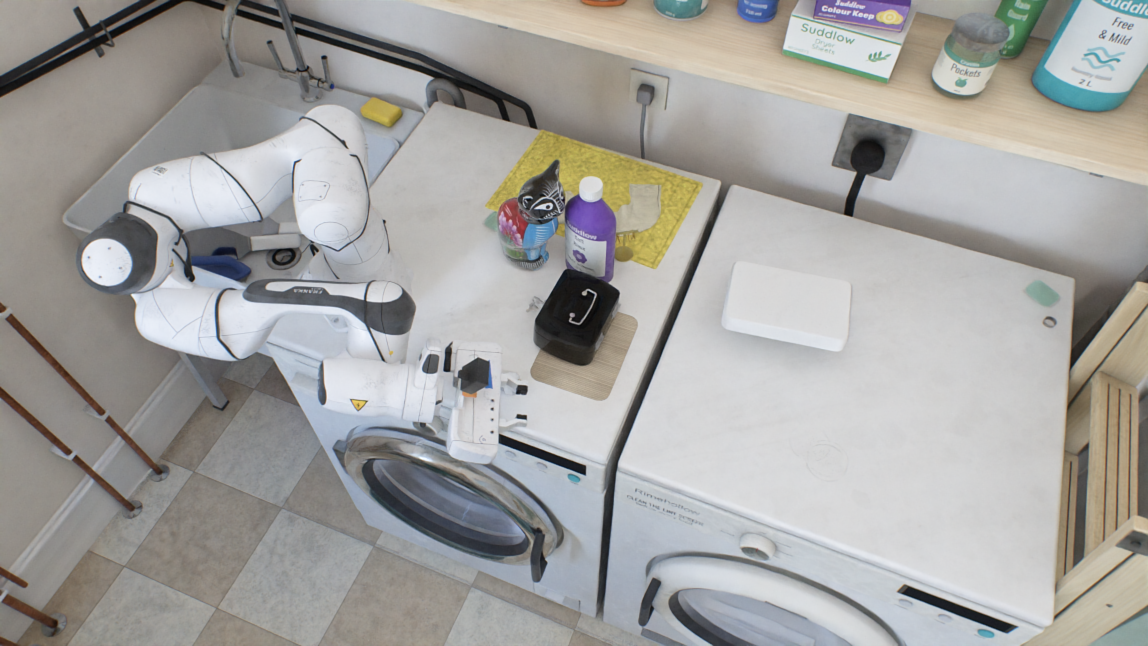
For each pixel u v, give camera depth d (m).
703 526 1.425
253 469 2.429
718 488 1.347
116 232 1.193
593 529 1.655
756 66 1.314
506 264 1.619
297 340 1.515
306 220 1.208
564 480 1.518
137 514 2.346
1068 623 1.309
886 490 1.346
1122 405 1.406
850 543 1.294
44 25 1.710
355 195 1.228
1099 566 1.154
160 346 2.332
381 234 1.394
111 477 2.287
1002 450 1.387
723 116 1.720
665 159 1.876
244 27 2.078
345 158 1.251
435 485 1.984
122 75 1.928
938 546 1.292
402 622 2.177
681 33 1.363
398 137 1.973
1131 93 1.274
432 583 2.236
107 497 2.297
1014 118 1.242
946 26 1.372
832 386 1.459
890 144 1.583
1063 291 1.581
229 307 1.270
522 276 1.602
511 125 1.851
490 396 1.299
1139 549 1.082
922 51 1.335
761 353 1.499
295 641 2.150
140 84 1.984
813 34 1.280
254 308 1.262
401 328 1.280
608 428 1.411
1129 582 1.154
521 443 1.445
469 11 1.411
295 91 2.069
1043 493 1.343
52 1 1.710
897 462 1.374
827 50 1.289
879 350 1.503
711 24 1.377
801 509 1.327
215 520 2.339
